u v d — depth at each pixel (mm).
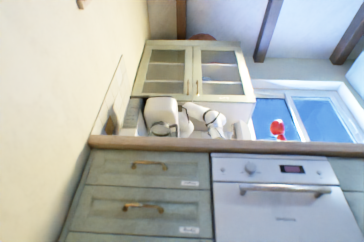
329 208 687
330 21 1993
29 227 542
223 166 790
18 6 486
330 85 2069
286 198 711
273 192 725
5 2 452
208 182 768
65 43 678
